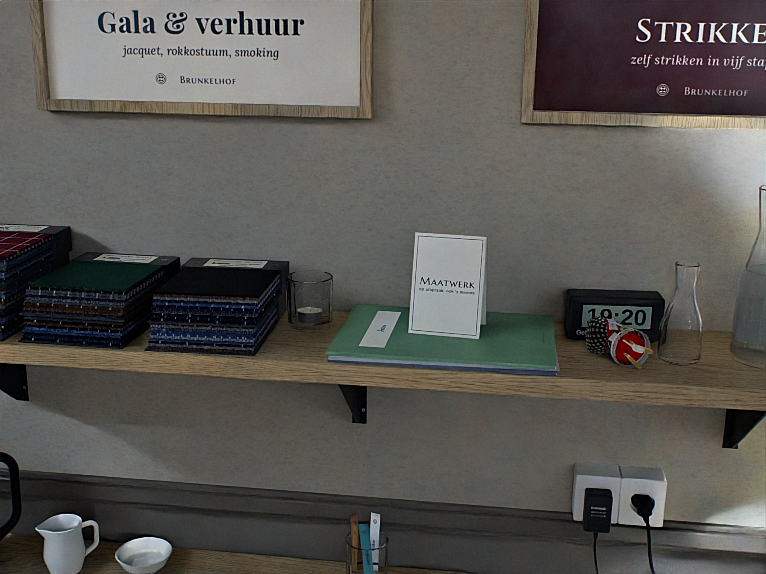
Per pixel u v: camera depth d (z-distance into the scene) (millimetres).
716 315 1508
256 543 1730
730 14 1381
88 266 1520
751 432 1551
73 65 1533
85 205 1603
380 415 1631
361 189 1532
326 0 1453
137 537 1761
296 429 1660
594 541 1565
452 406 1609
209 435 1686
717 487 1584
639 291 1466
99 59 1525
